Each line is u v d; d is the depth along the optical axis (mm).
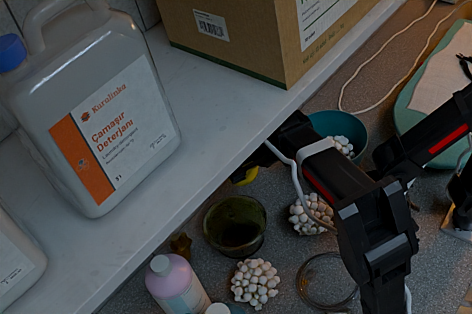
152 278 774
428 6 1562
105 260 488
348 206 521
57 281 478
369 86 1325
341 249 571
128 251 491
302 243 1018
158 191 542
